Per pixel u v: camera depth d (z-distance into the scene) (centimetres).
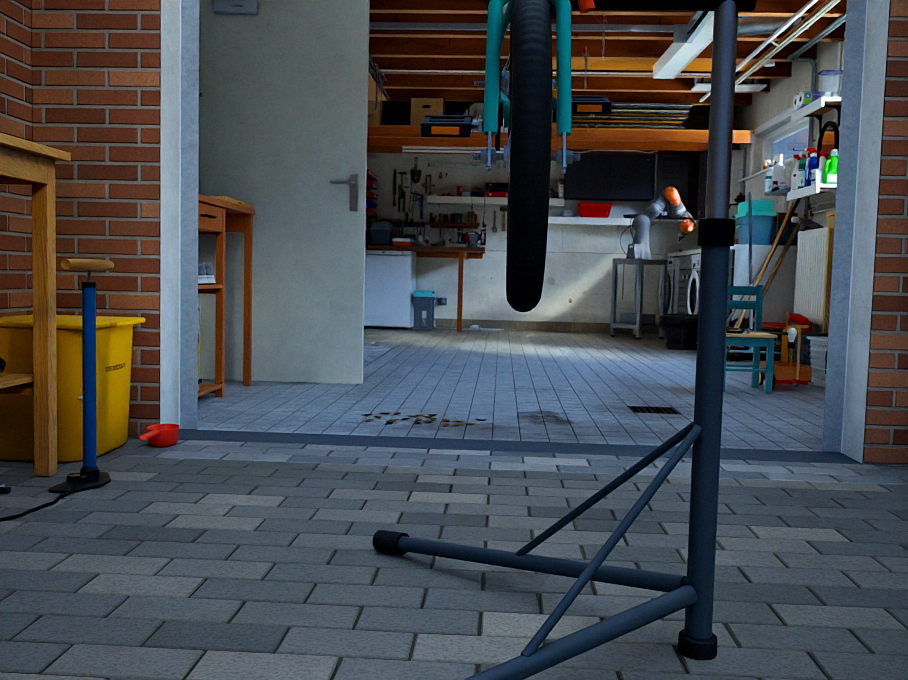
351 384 468.4
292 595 160.3
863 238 297.5
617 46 705.4
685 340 764.0
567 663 134.9
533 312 1004.1
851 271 306.9
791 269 712.8
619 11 586.2
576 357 665.3
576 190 962.2
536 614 154.1
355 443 305.3
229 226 448.6
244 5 449.5
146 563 175.7
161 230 301.9
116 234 300.7
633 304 997.1
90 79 297.6
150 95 296.8
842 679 131.8
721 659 137.4
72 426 262.4
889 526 216.6
